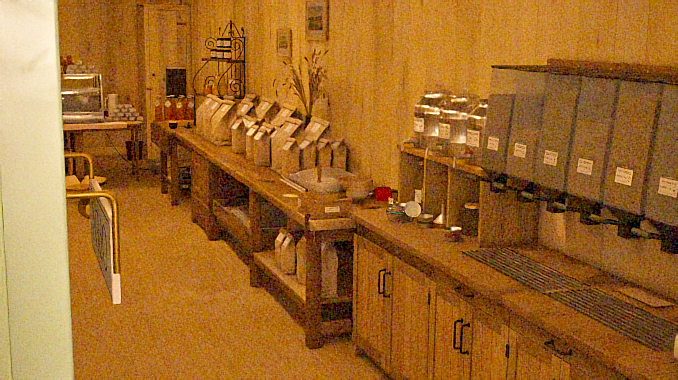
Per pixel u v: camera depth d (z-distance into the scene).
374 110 5.954
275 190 5.773
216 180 7.528
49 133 0.548
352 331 4.955
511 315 3.324
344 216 4.971
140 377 4.640
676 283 3.283
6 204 0.546
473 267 3.705
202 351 5.021
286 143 6.275
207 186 7.568
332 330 5.117
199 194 7.933
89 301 5.901
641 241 3.457
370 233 4.684
